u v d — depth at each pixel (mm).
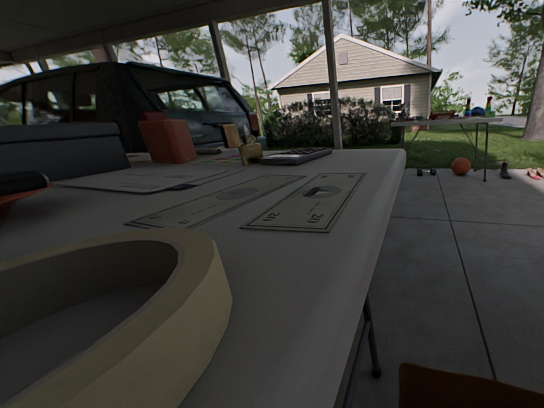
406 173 3165
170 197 228
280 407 57
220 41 3460
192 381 59
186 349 58
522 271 1126
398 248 1380
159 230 101
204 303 66
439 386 411
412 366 412
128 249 94
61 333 79
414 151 4992
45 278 85
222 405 56
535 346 767
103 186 276
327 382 74
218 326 71
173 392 54
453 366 720
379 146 5859
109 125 383
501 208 1863
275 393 59
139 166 435
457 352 762
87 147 358
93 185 284
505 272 1125
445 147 5164
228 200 205
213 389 59
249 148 377
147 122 439
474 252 1299
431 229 1586
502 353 751
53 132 322
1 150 281
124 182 289
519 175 2769
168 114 2200
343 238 131
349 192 209
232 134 350
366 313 603
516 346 771
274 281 99
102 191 266
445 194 2258
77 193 263
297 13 30752
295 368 65
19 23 3529
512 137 6384
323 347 74
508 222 1625
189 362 59
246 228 149
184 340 57
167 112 2197
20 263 81
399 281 1104
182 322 57
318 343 74
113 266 95
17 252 136
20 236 157
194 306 61
